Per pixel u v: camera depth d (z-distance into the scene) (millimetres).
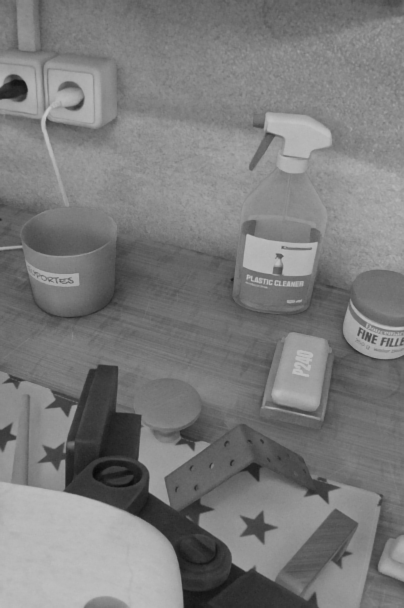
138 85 726
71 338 659
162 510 108
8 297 709
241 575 97
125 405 587
